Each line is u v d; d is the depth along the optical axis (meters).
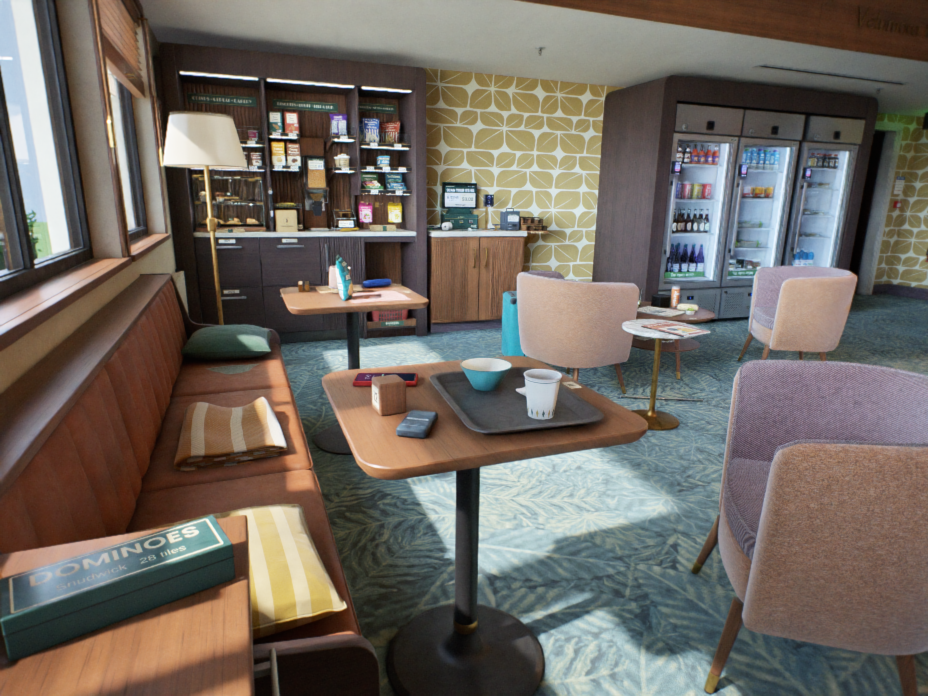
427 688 1.443
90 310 1.868
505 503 2.364
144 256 2.994
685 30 3.910
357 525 2.188
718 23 3.836
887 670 1.548
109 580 0.573
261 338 2.743
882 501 1.158
